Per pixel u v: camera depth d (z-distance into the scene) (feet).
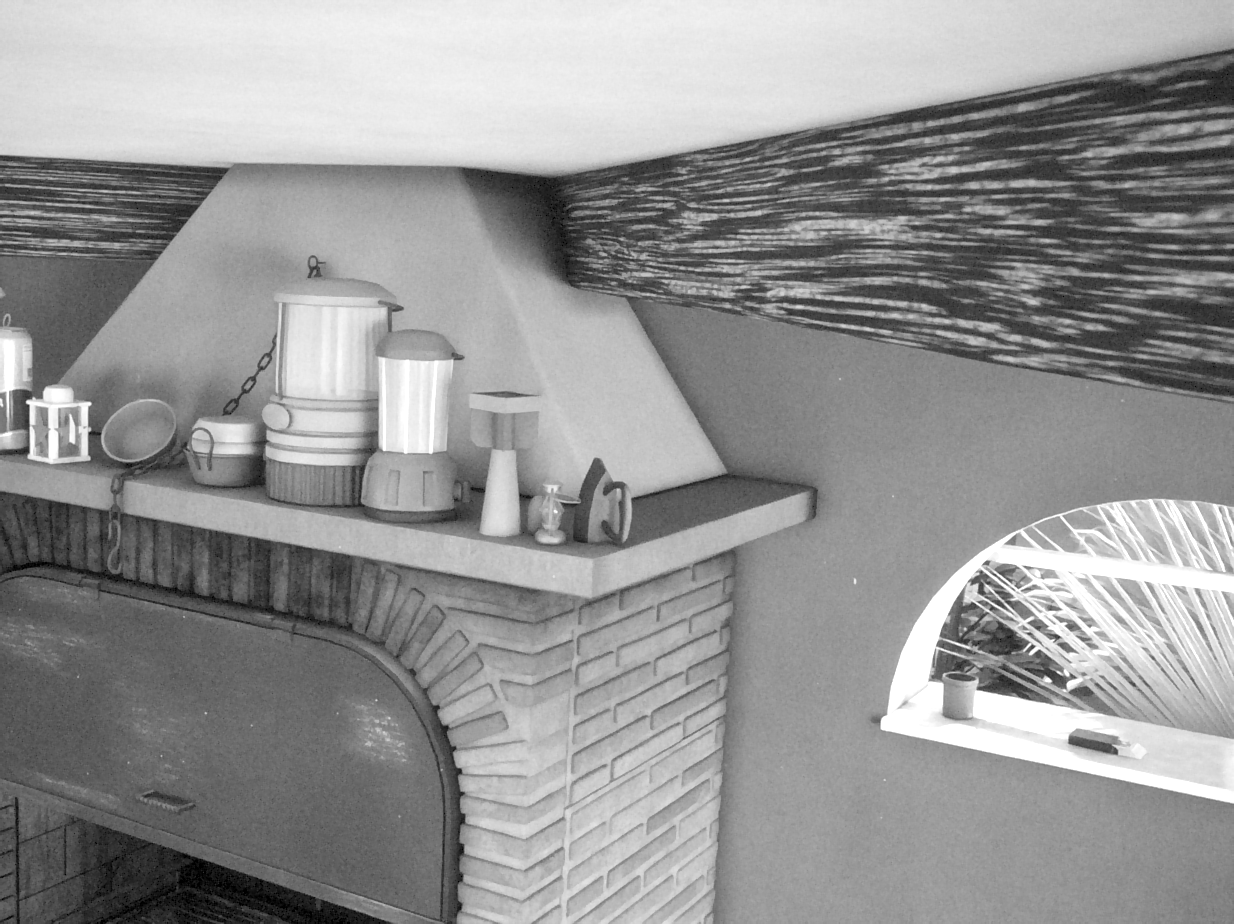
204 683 7.395
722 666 8.260
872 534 7.852
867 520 7.858
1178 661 9.507
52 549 7.982
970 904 7.790
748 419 8.148
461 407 7.464
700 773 8.164
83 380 8.806
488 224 7.666
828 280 4.398
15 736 8.186
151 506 7.097
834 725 8.078
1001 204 3.388
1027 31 2.517
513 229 7.852
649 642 7.418
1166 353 2.773
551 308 7.695
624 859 7.483
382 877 6.932
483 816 6.668
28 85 4.359
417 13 2.637
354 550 6.484
